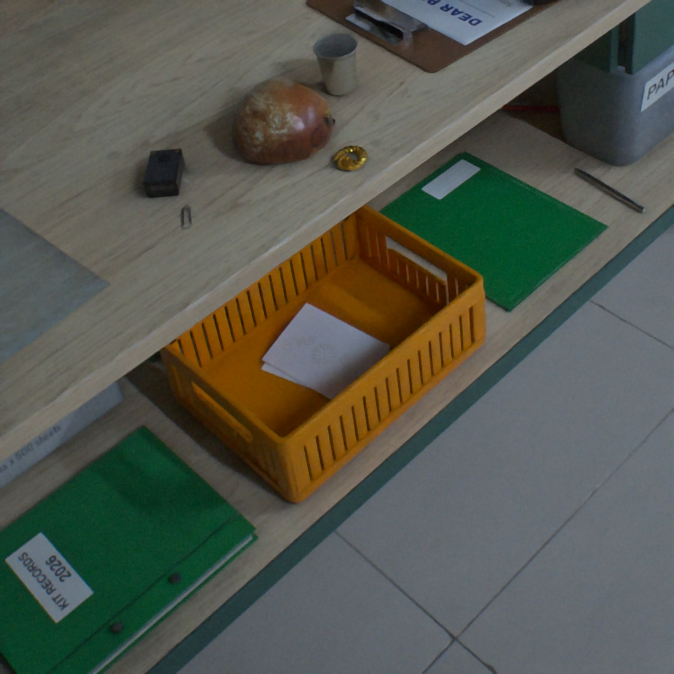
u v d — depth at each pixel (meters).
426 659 1.441
